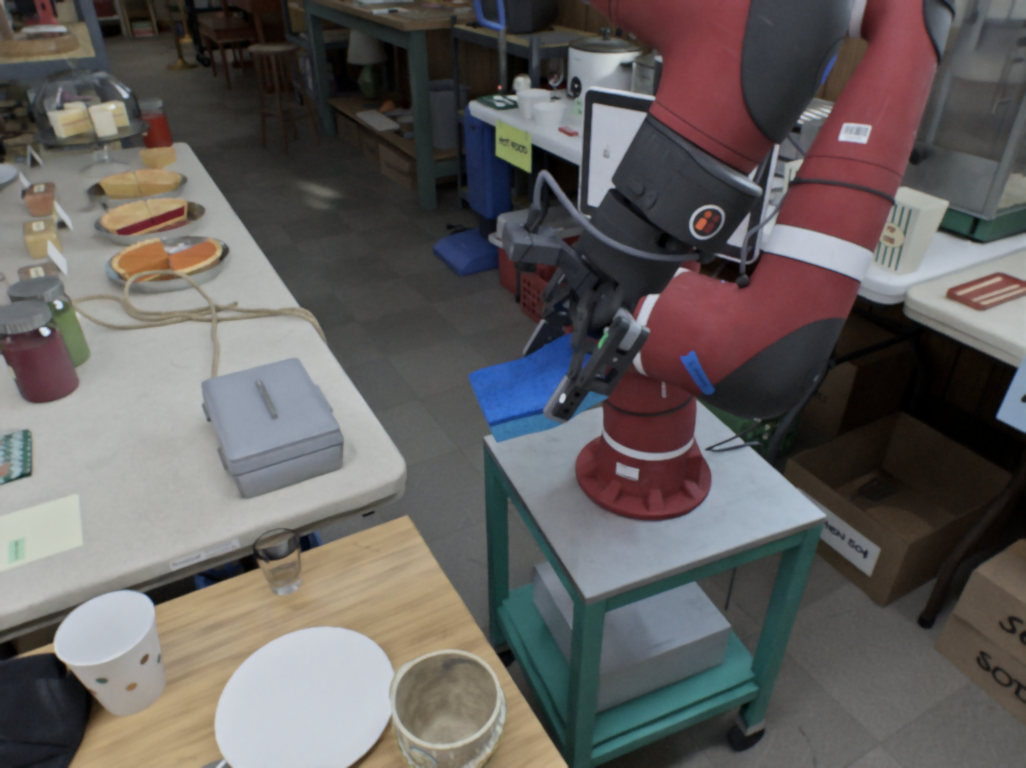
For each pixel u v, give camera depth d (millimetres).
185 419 1036
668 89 479
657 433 1028
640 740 1206
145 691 673
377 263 3314
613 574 979
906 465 2013
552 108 2451
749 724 1337
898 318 2262
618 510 1072
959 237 1585
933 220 1367
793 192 774
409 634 752
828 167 742
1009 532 1877
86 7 2102
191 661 727
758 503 1093
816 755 1388
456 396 2411
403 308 2941
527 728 666
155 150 2071
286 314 1282
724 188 457
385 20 3530
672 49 475
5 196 1844
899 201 1367
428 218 3788
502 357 2618
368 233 3619
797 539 1076
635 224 503
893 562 1618
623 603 987
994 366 2040
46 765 637
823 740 1413
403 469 947
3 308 1033
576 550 1016
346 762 629
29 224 1546
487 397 592
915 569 1660
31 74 2114
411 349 2669
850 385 2093
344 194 4111
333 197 4070
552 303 610
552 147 2289
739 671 1289
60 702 651
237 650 737
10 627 768
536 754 645
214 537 842
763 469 1159
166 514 874
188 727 668
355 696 689
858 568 1712
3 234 1629
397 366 2571
